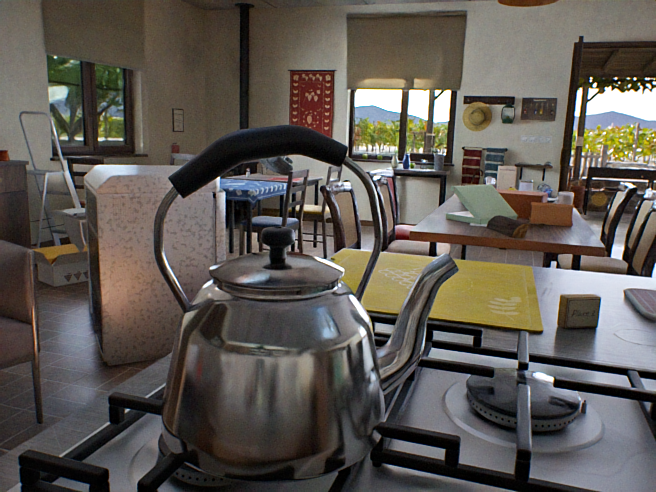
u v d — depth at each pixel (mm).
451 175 7163
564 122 6661
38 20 5203
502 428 555
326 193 3071
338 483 433
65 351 3063
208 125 8088
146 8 6637
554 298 1042
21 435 2226
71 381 2708
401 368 466
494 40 6745
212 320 395
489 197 3170
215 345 384
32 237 5360
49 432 530
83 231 4960
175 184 403
